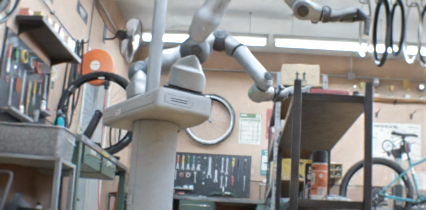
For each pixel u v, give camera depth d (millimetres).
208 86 8258
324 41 6829
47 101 4672
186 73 2113
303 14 2113
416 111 8043
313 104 2287
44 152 3184
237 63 8320
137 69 2469
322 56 8292
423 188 7778
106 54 5377
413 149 7914
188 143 8077
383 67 8216
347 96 2230
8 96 3869
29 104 4200
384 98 7961
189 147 8063
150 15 7261
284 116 5724
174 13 7157
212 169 7959
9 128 3217
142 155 2170
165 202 2153
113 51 6941
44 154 3183
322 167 2337
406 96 7970
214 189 7893
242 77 8268
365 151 2146
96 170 3988
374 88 8148
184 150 8056
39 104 4489
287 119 2571
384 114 8053
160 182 2152
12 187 4034
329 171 3258
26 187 4311
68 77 5258
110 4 6651
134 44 6516
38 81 4365
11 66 3894
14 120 3995
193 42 2127
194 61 2122
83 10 5585
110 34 6744
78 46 5246
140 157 2171
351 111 2359
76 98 5170
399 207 5682
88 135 4857
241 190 7875
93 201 6490
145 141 2180
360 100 2224
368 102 2189
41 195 4651
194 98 2107
